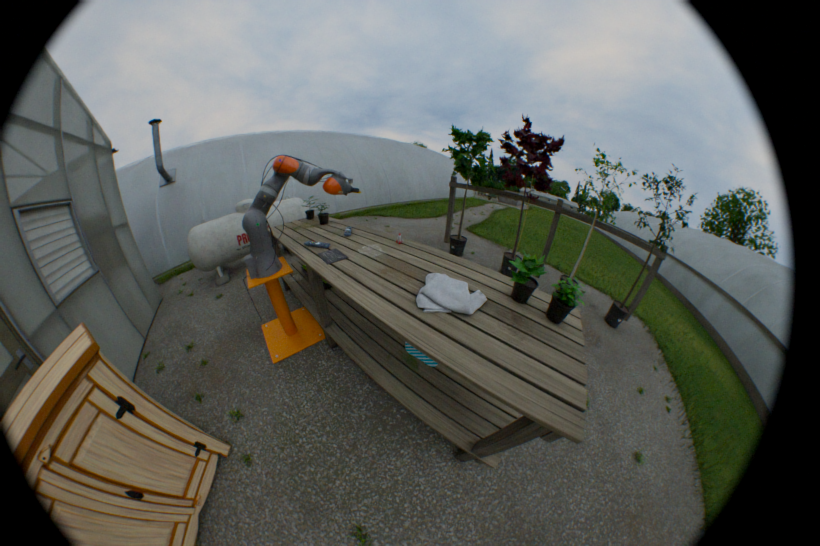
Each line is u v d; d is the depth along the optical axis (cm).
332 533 31.3
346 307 144.2
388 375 93.7
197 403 73.4
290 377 111.8
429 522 37.0
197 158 257.2
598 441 40.4
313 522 34.9
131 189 139.7
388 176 644.0
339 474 60.3
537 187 167.5
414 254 105.8
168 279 225.9
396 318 61.1
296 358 127.0
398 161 694.0
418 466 64.9
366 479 59.0
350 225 161.4
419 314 62.7
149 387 62.4
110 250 62.3
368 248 113.3
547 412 27.0
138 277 114.9
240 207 211.8
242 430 70.1
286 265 122.0
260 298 190.8
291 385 106.3
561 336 46.9
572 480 30.4
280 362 121.7
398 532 33.6
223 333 137.8
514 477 47.8
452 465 63.0
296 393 101.6
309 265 95.0
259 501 37.0
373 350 108.9
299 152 435.3
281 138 423.1
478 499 43.1
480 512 36.5
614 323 118.0
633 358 75.4
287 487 48.6
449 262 97.5
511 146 159.8
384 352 107.7
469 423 65.9
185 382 83.0
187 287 204.1
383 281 80.9
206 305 171.1
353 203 562.8
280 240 133.6
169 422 29.7
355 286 77.5
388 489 54.3
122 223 84.0
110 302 55.8
